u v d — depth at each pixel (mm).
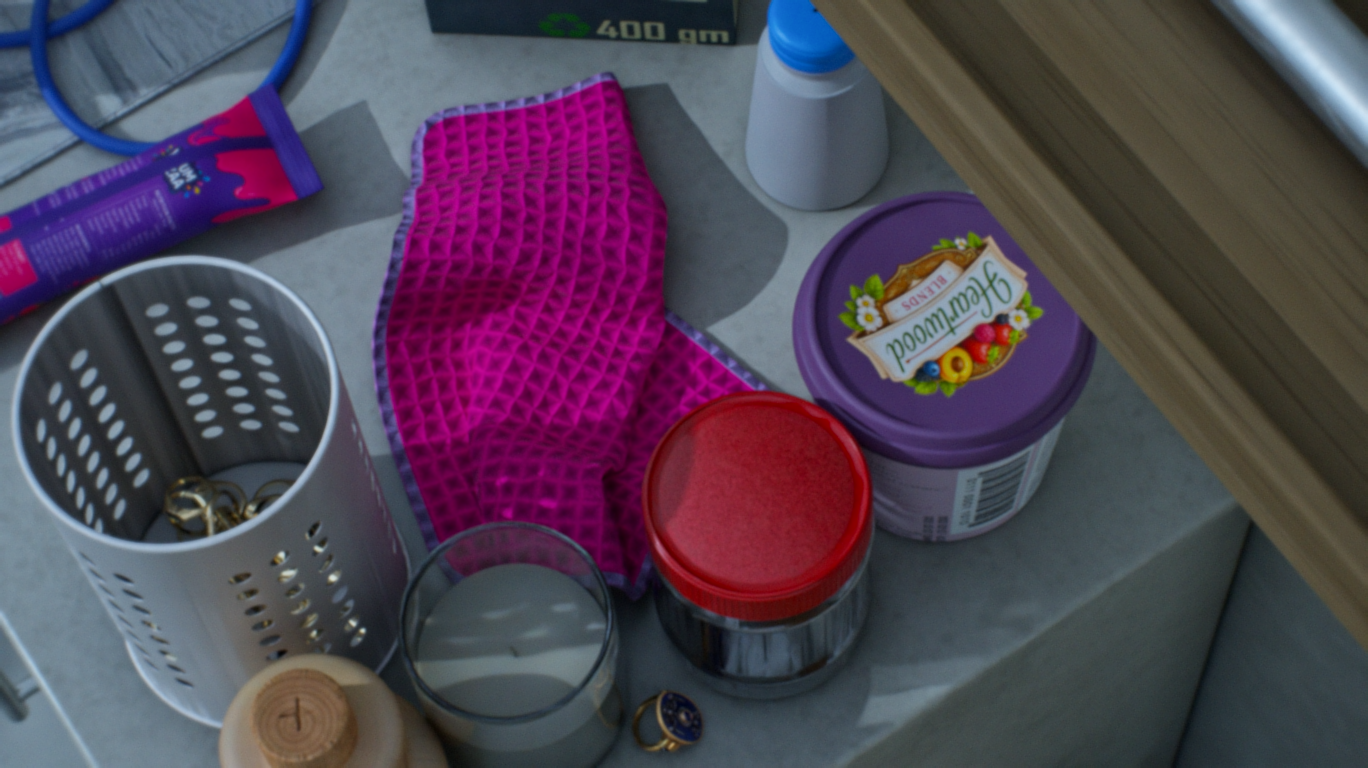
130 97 1290
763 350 1223
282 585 1047
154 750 1156
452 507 1192
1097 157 891
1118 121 896
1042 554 1177
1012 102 900
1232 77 901
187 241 1259
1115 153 891
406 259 1189
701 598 1064
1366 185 882
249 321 1240
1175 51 906
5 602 1187
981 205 1121
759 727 1150
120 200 1228
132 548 995
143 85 1292
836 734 1147
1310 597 1279
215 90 1292
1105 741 1436
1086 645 1271
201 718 1159
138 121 1287
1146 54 906
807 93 1183
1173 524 1181
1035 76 904
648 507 1068
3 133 1284
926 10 917
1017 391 1087
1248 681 1410
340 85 1290
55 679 1171
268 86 1266
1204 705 1489
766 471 1074
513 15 1282
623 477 1191
